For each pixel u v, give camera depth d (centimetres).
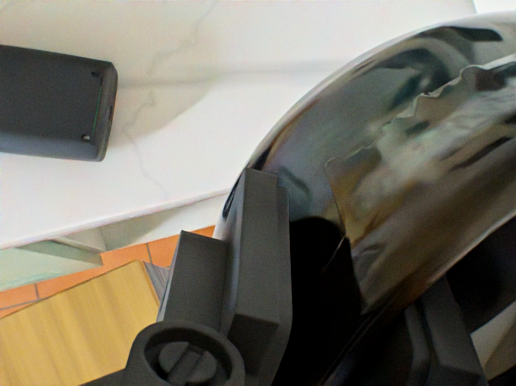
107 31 43.0
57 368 49.2
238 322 8.4
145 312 49.8
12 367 49.2
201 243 10.9
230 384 7.7
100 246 114.0
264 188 11.2
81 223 41.7
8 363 49.2
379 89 12.7
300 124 13.3
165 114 42.5
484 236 9.4
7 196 41.7
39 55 40.6
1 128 40.0
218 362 8.3
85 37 42.9
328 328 9.9
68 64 40.4
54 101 40.2
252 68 42.9
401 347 9.4
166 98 42.6
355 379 10.8
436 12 43.6
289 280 9.5
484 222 9.3
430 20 43.5
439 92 11.7
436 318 9.4
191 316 9.4
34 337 49.4
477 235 9.3
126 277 50.1
